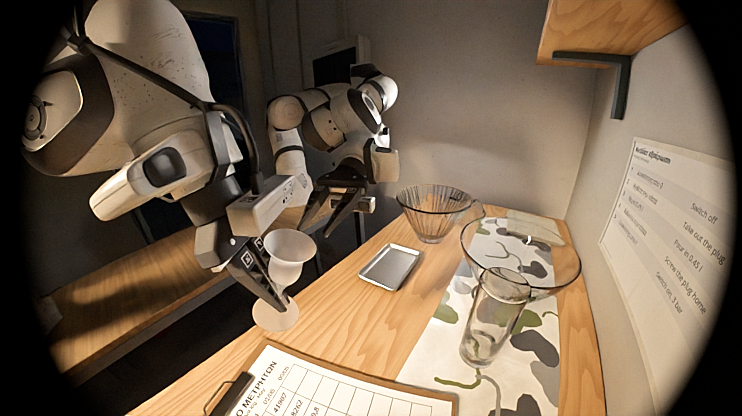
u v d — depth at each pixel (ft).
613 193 1.106
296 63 3.932
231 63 14.752
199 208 0.509
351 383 0.813
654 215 0.645
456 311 1.177
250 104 4.785
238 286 4.949
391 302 1.282
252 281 0.634
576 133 1.840
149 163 0.322
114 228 2.870
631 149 0.908
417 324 1.119
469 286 1.355
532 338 0.936
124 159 0.485
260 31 4.279
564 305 1.089
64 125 0.249
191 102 0.417
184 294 1.134
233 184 0.589
